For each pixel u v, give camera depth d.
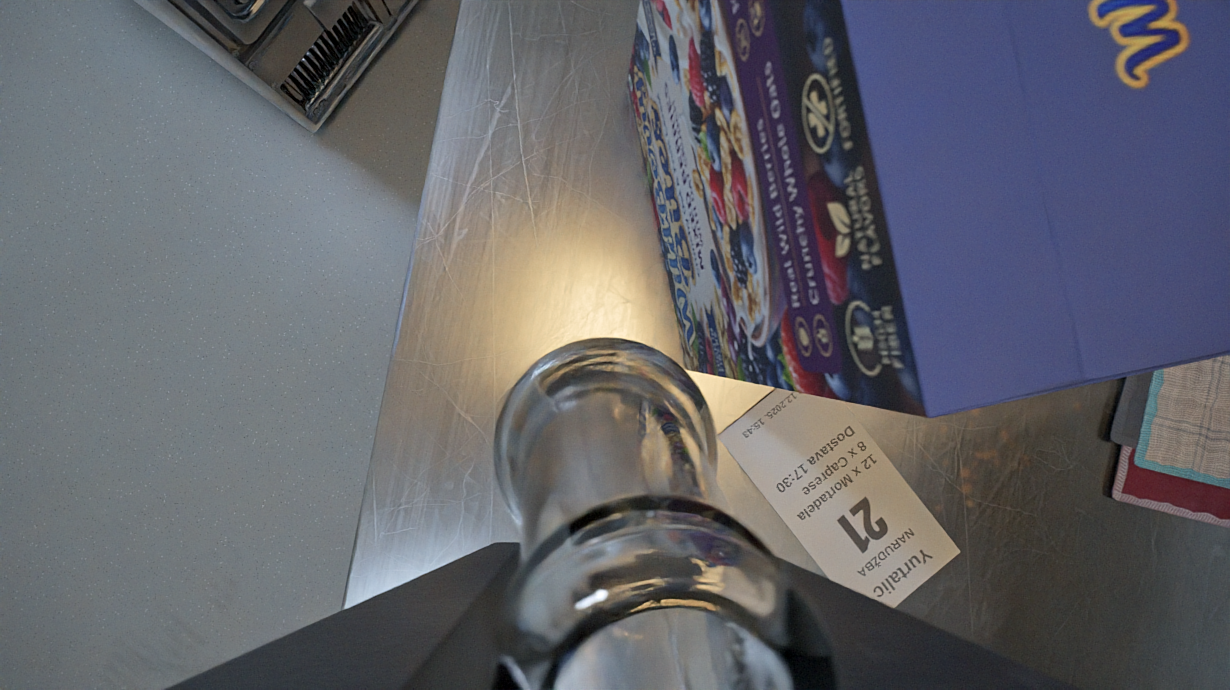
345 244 1.145
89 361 1.120
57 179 1.123
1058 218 0.086
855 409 0.289
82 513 1.115
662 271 0.286
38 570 1.110
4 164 1.119
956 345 0.085
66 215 1.123
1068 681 0.291
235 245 1.136
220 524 1.126
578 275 0.284
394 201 1.151
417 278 0.280
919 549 0.287
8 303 1.115
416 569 0.278
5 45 1.123
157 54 1.135
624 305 0.284
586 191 0.285
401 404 0.279
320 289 1.142
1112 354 0.086
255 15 0.834
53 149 1.124
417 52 1.158
